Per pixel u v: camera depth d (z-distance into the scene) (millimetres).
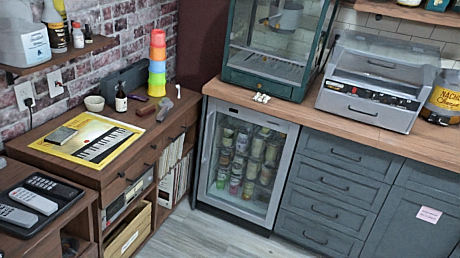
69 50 1503
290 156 1910
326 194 1928
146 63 2064
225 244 2208
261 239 2275
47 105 1682
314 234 2095
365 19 2022
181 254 2114
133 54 2147
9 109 1525
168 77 2606
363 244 2010
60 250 1329
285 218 2126
